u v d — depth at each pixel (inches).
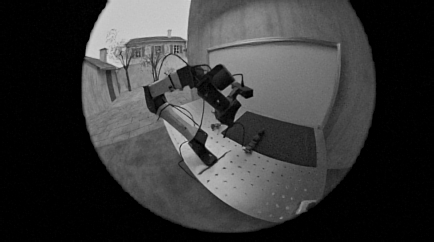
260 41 23.48
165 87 10.03
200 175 9.30
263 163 11.49
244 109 33.41
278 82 23.88
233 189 6.92
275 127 21.26
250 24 27.33
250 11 25.32
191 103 38.96
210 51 41.27
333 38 9.47
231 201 4.61
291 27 18.48
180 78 9.16
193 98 73.34
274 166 10.18
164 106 11.92
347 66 7.76
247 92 9.79
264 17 23.01
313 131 15.03
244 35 30.37
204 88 9.44
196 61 57.11
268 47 23.36
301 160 8.93
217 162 12.79
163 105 11.88
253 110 32.14
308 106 18.21
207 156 13.11
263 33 25.41
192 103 38.99
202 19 44.40
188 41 60.80
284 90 23.02
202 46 49.29
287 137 16.55
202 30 46.40
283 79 22.63
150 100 9.95
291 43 18.35
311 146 10.93
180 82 9.29
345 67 8.51
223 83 9.27
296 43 17.36
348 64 7.26
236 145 17.10
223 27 35.79
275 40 20.37
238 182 8.25
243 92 10.08
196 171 9.68
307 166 6.89
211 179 8.77
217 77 9.20
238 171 10.52
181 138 17.95
